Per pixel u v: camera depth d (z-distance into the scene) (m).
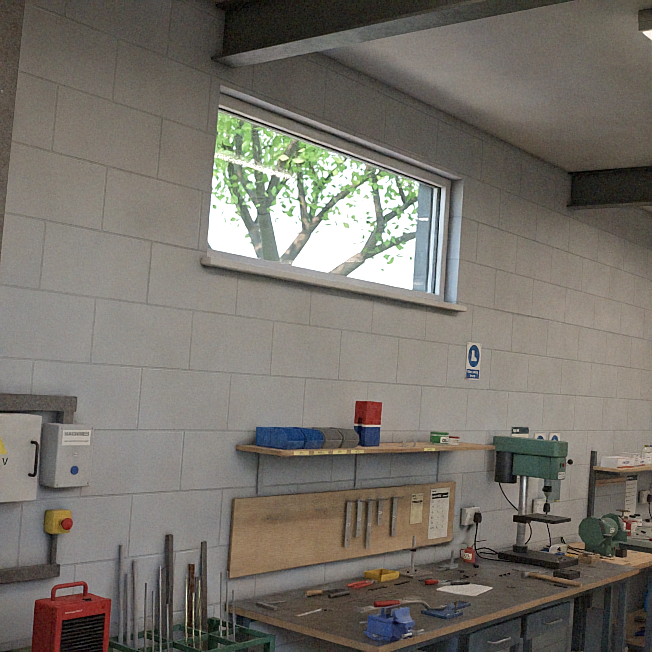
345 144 4.438
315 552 4.184
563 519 5.110
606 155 5.586
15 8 2.919
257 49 3.514
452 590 4.295
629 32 3.663
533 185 5.722
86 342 3.249
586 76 4.217
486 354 5.331
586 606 6.368
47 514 3.122
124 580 3.394
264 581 3.963
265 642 3.470
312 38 3.358
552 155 5.684
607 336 6.616
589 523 5.770
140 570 3.450
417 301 4.701
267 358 3.949
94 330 3.273
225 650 3.312
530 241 5.706
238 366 3.819
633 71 4.103
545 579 4.665
